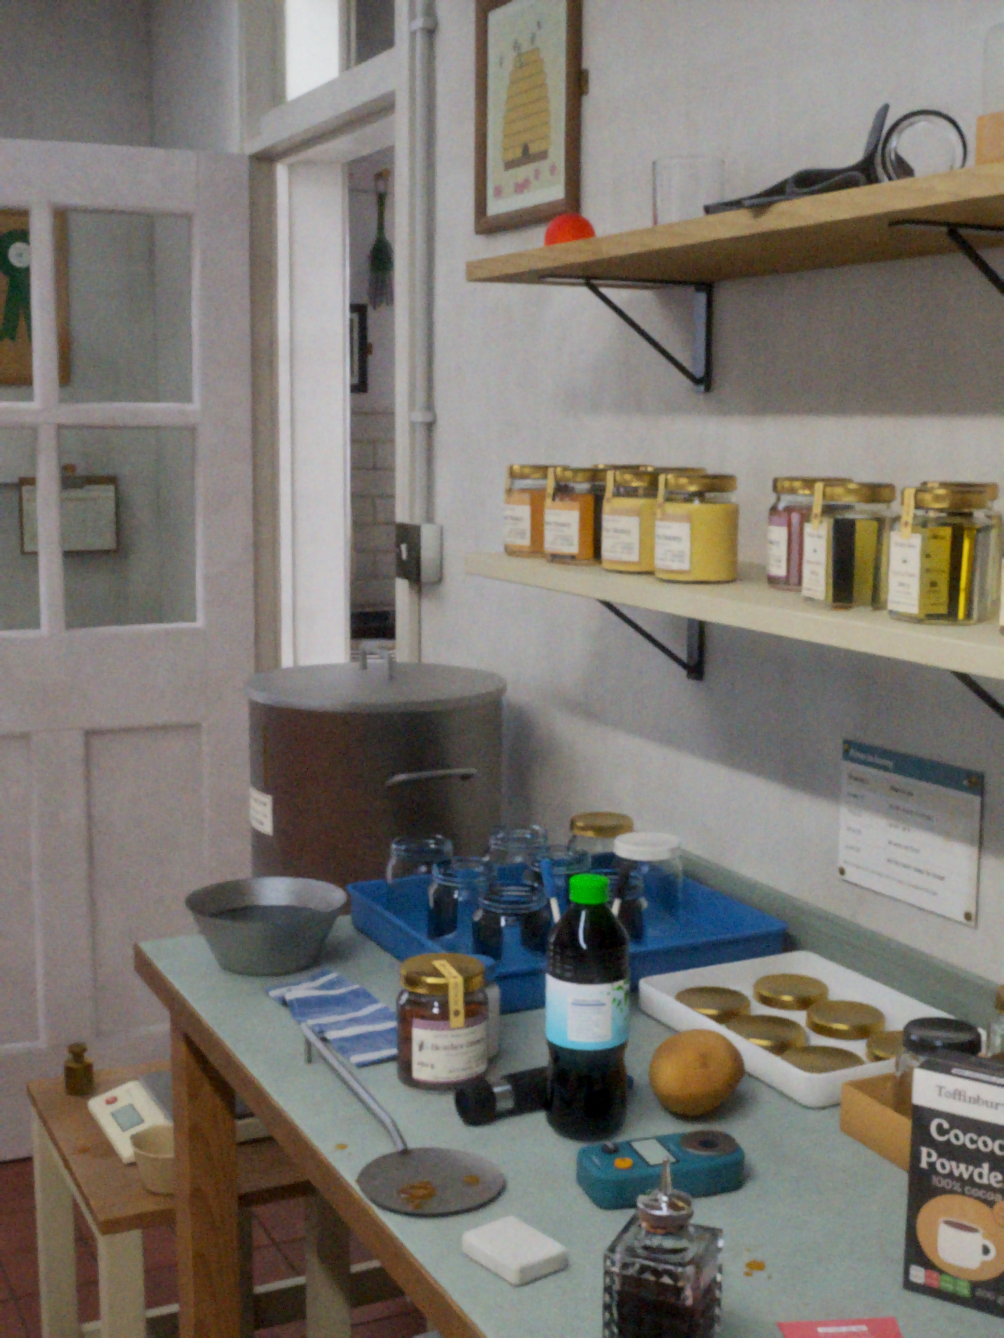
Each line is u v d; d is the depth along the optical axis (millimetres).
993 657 1128
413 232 2512
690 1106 1307
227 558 3281
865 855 1639
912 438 1547
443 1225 1152
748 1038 1460
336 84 2868
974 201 1128
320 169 3307
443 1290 1066
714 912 1814
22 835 3208
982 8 1427
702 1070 1303
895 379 1563
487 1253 1087
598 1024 1267
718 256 1531
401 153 2529
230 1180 1797
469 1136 1297
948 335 1493
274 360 3307
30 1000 3258
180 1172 1801
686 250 1480
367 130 2868
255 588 3367
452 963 1404
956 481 1417
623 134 1974
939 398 1510
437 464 2511
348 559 3453
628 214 1976
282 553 3369
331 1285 2034
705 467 1862
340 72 2892
